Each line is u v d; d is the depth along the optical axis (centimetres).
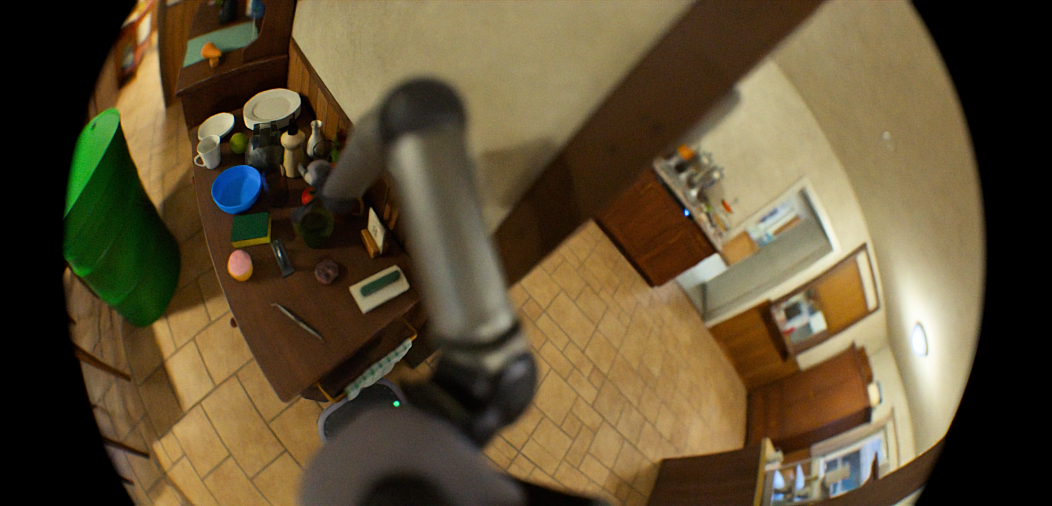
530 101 32.5
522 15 26.6
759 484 87.3
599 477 139.0
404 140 19.8
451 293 22.3
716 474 120.4
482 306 23.1
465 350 23.7
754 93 177.2
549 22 25.7
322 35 49.4
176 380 45.8
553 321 188.1
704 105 21.2
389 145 20.6
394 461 15.2
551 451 135.8
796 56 104.1
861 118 70.8
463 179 22.2
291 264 48.4
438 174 20.8
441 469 16.3
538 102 32.0
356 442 15.5
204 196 38.0
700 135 26.3
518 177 39.3
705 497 110.6
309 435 80.1
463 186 22.2
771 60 149.0
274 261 46.1
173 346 51.1
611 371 191.8
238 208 41.9
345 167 29.8
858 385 136.0
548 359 169.5
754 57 15.7
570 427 150.5
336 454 14.3
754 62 16.0
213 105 49.6
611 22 22.4
